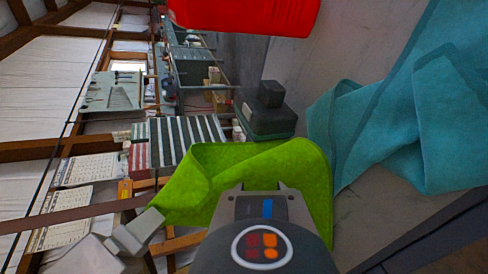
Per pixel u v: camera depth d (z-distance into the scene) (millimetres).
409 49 177
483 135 134
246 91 364
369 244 237
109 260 167
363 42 217
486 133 133
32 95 3268
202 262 77
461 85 140
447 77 145
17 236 1613
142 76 3821
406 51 179
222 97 3240
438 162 152
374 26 204
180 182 220
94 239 171
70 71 4017
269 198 163
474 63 136
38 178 2254
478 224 153
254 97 350
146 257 814
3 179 2167
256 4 228
